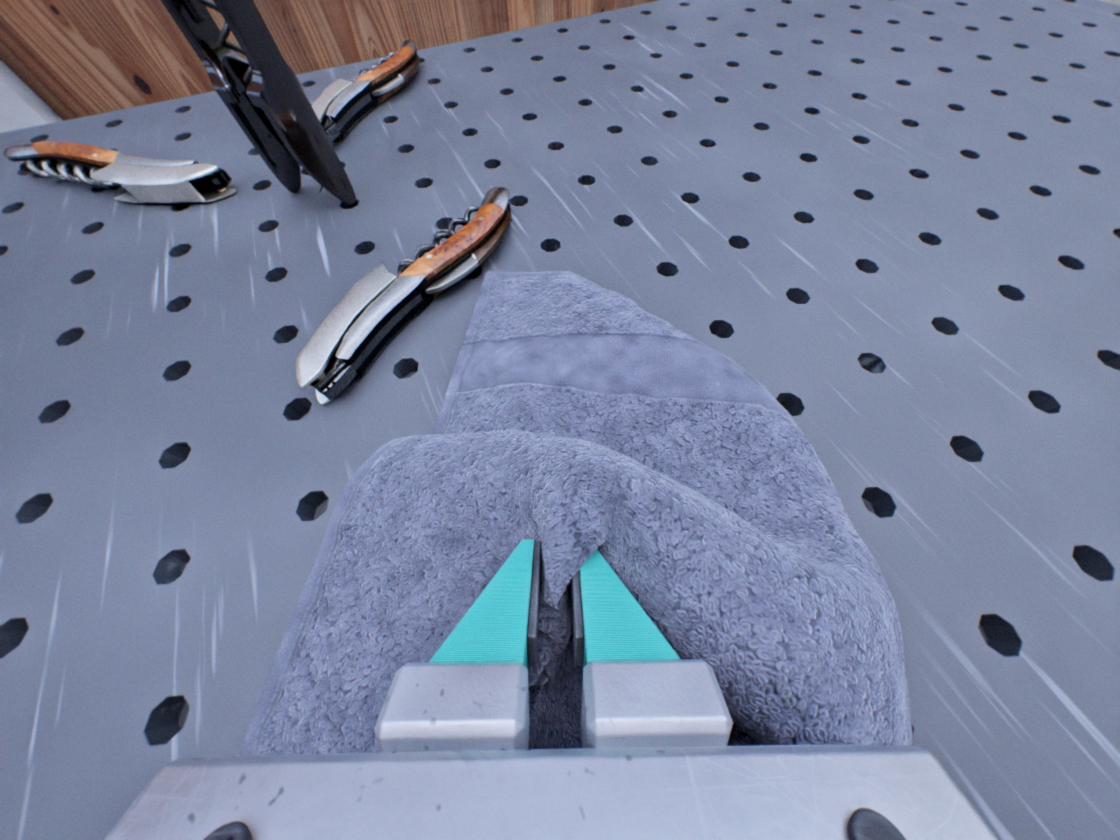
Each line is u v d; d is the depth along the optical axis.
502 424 0.149
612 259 0.222
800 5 0.419
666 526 0.086
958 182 0.254
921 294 0.205
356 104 0.299
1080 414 0.168
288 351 0.192
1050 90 0.314
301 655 0.120
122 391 0.182
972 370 0.180
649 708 0.063
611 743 0.061
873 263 0.218
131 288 0.216
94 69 0.684
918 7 0.409
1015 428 0.165
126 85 0.713
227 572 0.141
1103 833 0.105
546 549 0.092
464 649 0.074
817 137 0.285
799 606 0.082
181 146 0.292
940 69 0.340
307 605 0.125
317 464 0.162
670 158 0.274
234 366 0.188
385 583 0.122
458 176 0.267
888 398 0.173
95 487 0.159
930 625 0.130
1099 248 0.220
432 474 0.127
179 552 0.149
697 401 0.143
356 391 0.180
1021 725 0.117
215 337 0.198
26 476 0.161
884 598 0.094
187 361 0.191
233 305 0.209
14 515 0.153
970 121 0.292
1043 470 0.156
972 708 0.119
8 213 0.253
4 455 0.166
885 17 0.397
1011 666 0.124
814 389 0.176
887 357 0.185
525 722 0.065
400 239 0.234
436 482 0.124
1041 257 0.217
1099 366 0.180
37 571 0.143
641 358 0.155
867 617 0.086
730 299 0.205
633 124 0.298
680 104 0.313
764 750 0.053
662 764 0.051
